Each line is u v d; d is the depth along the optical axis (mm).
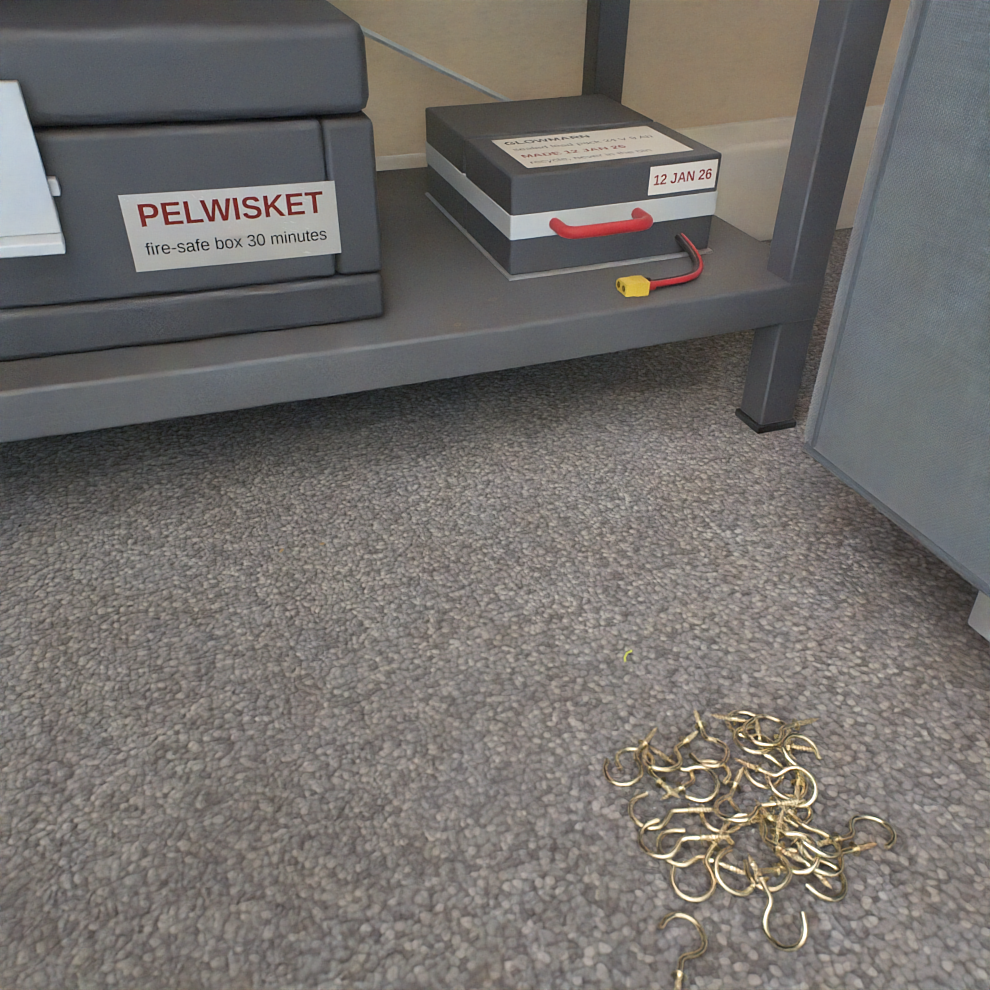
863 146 1028
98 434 696
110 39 469
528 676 497
